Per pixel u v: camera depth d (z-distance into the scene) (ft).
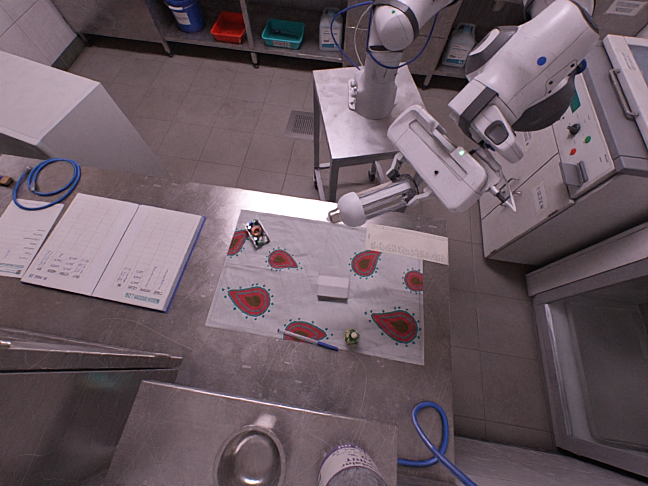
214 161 6.474
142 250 2.474
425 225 2.697
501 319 5.158
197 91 7.401
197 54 8.017
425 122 1.572
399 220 2.712
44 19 6.890
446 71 7.147
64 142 3.757
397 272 2.492
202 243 2.561
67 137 3.771
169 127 6.863
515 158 1.348
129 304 2.315
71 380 1.077
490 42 1.429
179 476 1.132
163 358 1.697
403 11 2.357
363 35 6.582
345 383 2.122
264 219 2.676
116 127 4.375
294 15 7.982
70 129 3.773
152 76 7.594
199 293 2.373
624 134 3.167
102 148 4.275
